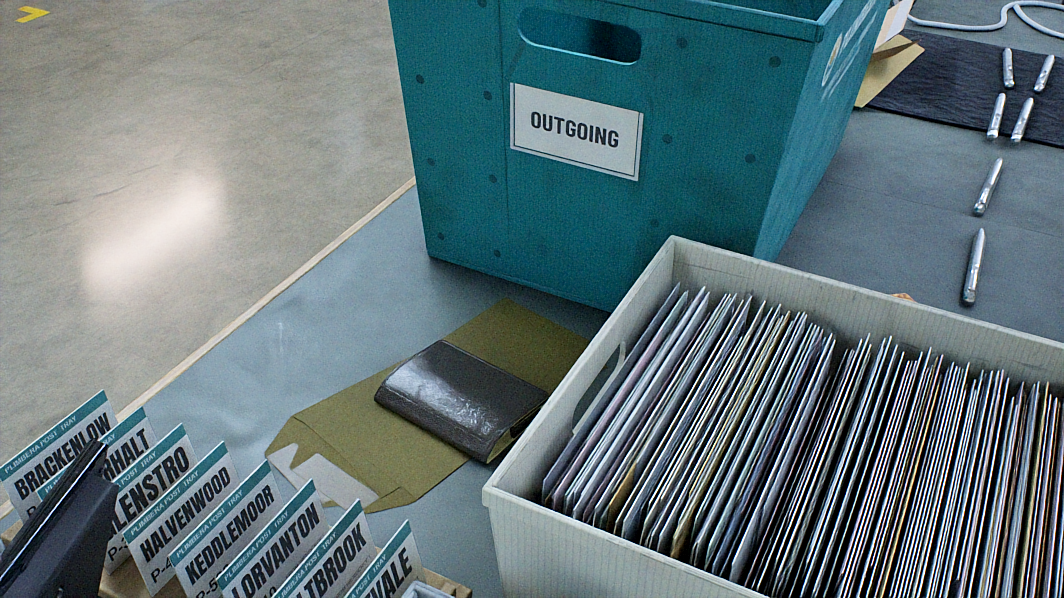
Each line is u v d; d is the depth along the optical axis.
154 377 2.031
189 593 0.600
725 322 0.722
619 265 0.851
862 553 0.562
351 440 0.749
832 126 0.990
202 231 2.479
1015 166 1.126
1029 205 1.056
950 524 0.558
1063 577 0.537
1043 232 1.012
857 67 1.004
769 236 0.837
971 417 0.633
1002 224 1.023
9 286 2.274
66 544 0.454
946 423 0.626
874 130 1.192
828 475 0.623
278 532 0.613
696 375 0.679
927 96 1.264
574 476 0.595
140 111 3.014
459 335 0.854
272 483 0.655
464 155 0.863
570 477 0.588
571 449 0.611
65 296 2.248
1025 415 0.640
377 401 0.779
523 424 0.763
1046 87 1.295
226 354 0.829
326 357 0.828
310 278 0.920
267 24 3.607
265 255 2.399
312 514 0.639
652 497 0.567
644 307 0.726
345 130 2.940
